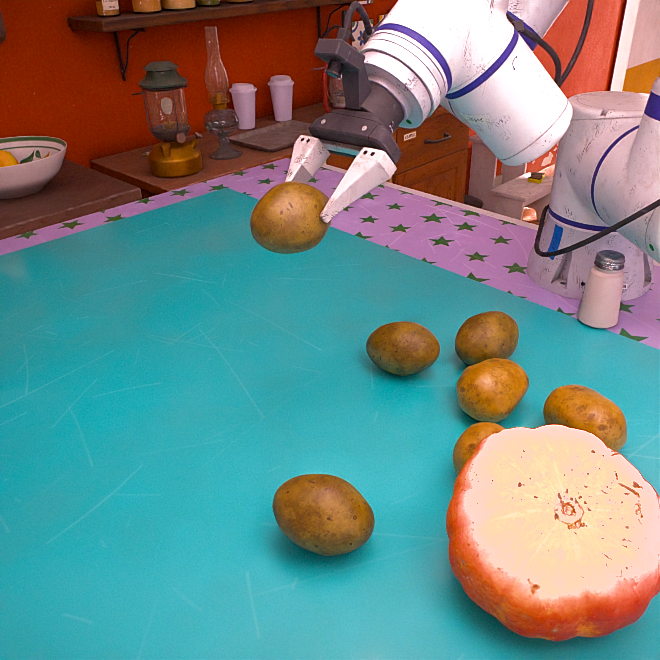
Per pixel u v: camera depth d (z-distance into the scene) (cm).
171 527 64.6
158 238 128.4
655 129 76.8
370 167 61.6
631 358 87.7
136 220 137.2
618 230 87.8
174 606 56.9
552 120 71.8
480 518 52.2
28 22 175.7
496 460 54.6
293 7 213.0
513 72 68.6
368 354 85.3
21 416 80.7
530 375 85.0
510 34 67.9
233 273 113.8
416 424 77.2
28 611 56.9
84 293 108.9
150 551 62.1
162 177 183.4
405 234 126.7
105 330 98.2
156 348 93.4
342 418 78.5
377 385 84.1
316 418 78.7
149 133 213.0
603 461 53.8
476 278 109.6
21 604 57.5
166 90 172.9
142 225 134.7
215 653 53.0
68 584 59.2
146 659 52.7
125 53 198.0
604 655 51.9
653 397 80.3
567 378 84.2
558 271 104.0
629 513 51.2
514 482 53.0
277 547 62.1
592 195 90.7
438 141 251.3
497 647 52.7
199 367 88.9
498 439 56.5
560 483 52.9
